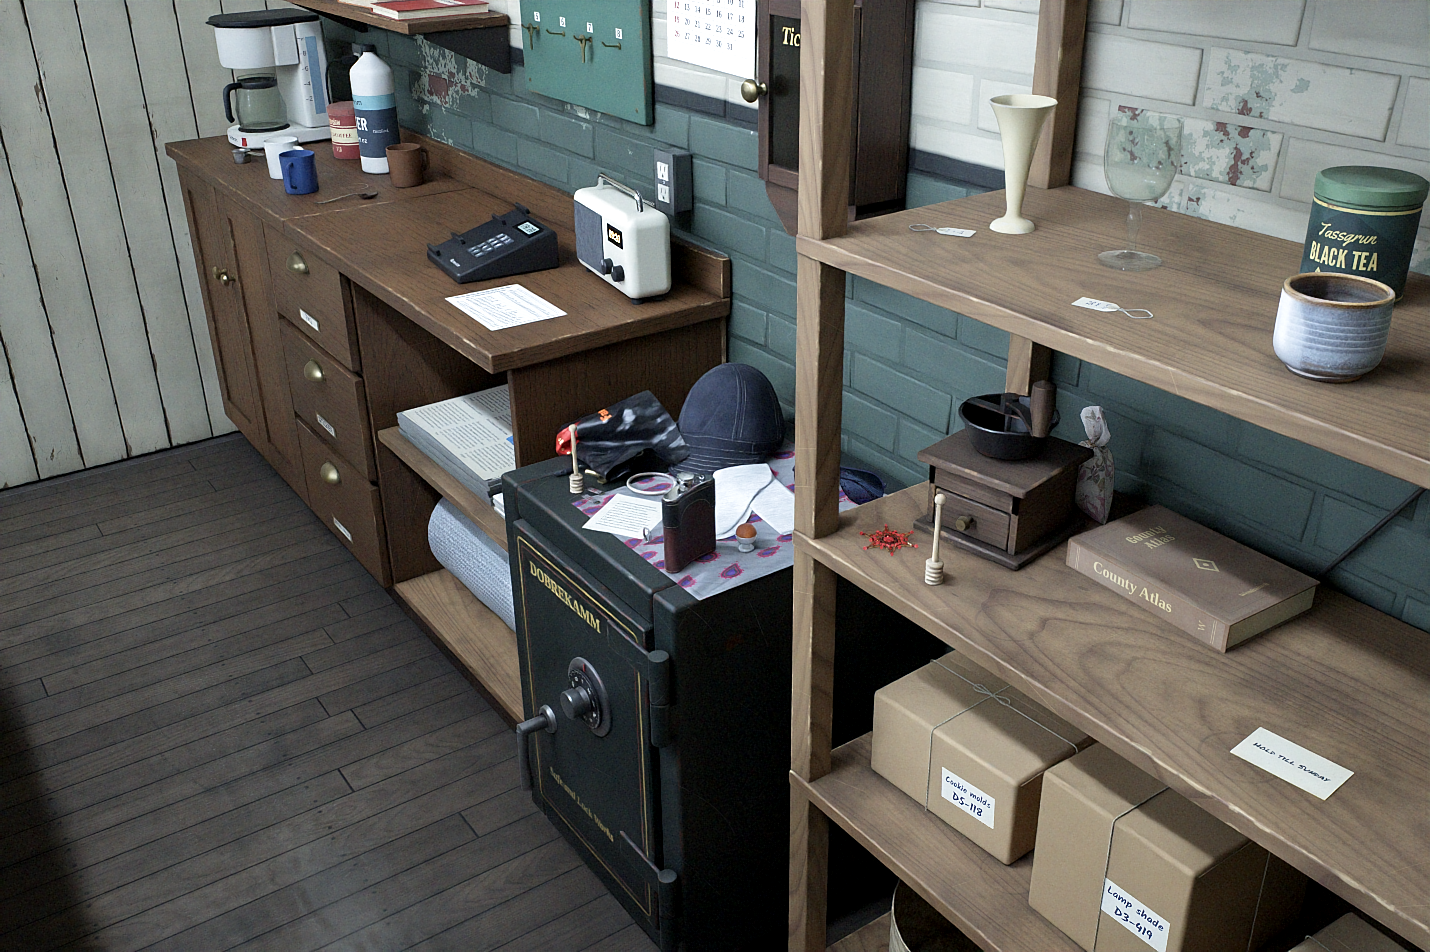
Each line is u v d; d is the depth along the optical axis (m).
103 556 3.329
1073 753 1.595
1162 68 1.471
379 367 2.759
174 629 3.019
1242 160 1.420
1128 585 1.441
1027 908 1.536
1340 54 1.304
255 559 3.304
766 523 1.897
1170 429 1.599
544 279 2.407
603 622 1.855
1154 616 1.417
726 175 2.230
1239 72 1.395
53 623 3.050
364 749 2.615
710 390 2.047
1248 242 1.386
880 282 1.345
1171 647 1.363
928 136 1.805
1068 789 1.426
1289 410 0.995
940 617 1.421
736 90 2.141
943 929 1.980
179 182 3.637
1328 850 1.093
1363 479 1.402
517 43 2.719
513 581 2.136
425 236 2.672
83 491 3.660
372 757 2.592
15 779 2.548
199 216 3.525
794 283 2.149
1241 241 1.390
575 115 2.603
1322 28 1.308
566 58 2.520
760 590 1.774
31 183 3.427
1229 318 1.177
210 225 3.451
